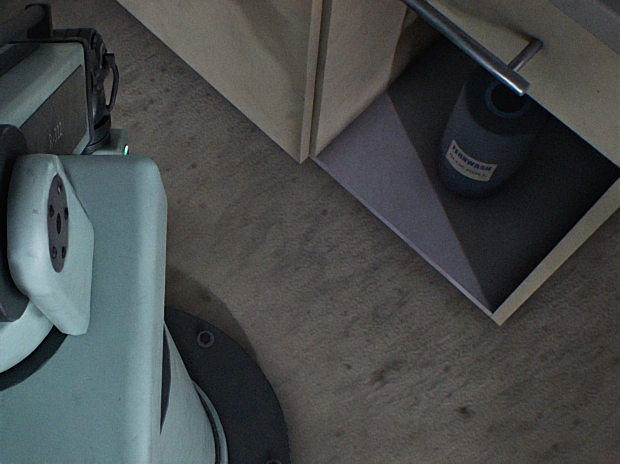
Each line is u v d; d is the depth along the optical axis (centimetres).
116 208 69.8
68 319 61.9
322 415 149.9
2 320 55.2
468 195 141.5
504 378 147.8
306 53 116.4
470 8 82.7
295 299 155.3
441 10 86.4
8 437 66.4
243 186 161.5
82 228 63.6
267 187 160.9
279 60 124.7
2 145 53.2
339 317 153.6
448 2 84.6
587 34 73.1
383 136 147.2
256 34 124.3
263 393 146.9
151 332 68.0
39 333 65.7
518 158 129.5
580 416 144.9
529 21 77.5
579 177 141.6
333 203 158.7
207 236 160.0
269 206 160.0
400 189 144.6
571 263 151.1
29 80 71.5
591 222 97.5
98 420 65.9
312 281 155.7
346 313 153.6
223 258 158.7
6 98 66.1
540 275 116.0
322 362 152.1
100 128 106.3
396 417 148.4
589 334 147.9
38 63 77.7
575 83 78.8
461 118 125.8
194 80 167.8
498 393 147.3
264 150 162.7
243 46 131.0
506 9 78.8
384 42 131.1
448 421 147.2
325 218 158.2
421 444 146.8
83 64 86.7
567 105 82.0
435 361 149.8
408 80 149.0
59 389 66.8
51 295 56.2
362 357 151.5
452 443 146.3
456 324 150.9
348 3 110.1
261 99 141.0
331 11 108.1
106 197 70.1
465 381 148.5
